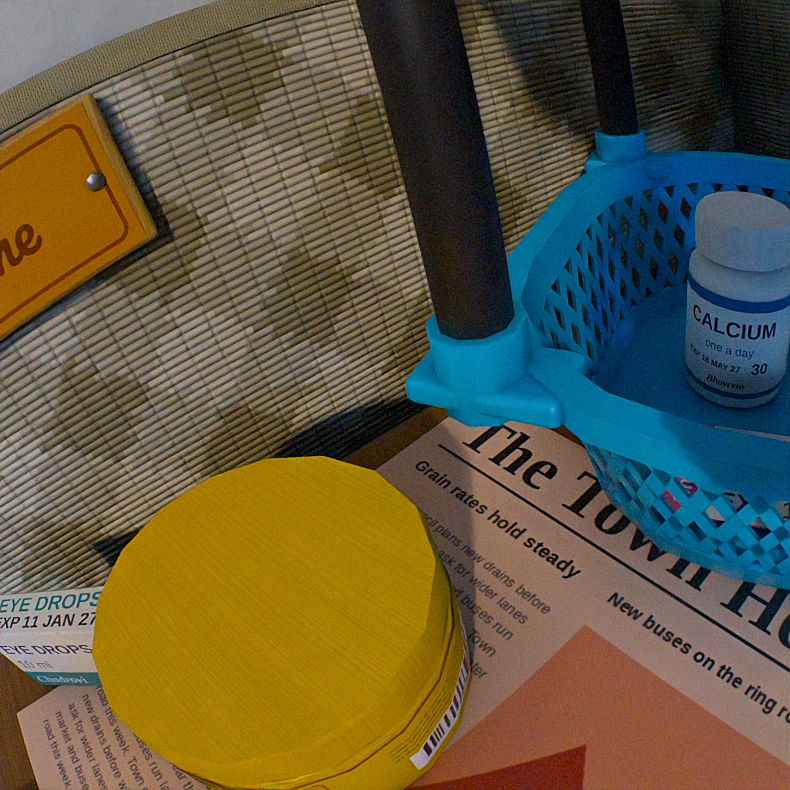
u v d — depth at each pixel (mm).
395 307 271
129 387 221
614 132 239
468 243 119
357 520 142
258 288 233
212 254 217
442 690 124
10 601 168
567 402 127
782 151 325
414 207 119
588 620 159
